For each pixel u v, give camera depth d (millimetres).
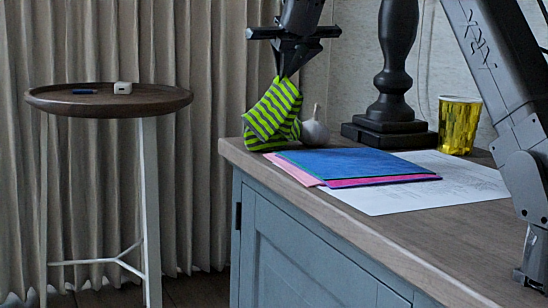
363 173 853
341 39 1584
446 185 840
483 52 556
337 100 1622
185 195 1720
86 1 1496
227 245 1867
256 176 941
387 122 1070
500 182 868
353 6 1521
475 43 563
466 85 1172
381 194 784
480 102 1005
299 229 865
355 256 729
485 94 558
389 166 900
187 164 1695
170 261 1747
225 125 1777
